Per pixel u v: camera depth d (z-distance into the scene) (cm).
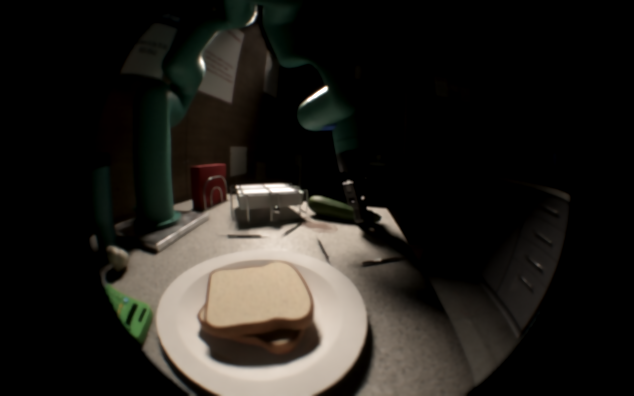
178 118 33.8
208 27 23.7
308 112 36.3
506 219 89.0
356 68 157.9
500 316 67.7
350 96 32.2
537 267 48.1
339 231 39.9
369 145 292.5
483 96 127.3
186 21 32.1
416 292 19.9
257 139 105.2
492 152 137.2
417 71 137.6
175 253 23.2
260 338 11.5
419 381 8.0
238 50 69.1
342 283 20.0
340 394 7.9
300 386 7.7
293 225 41.8
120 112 23.2
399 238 36.9
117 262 12.3
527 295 48.4
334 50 272.0
